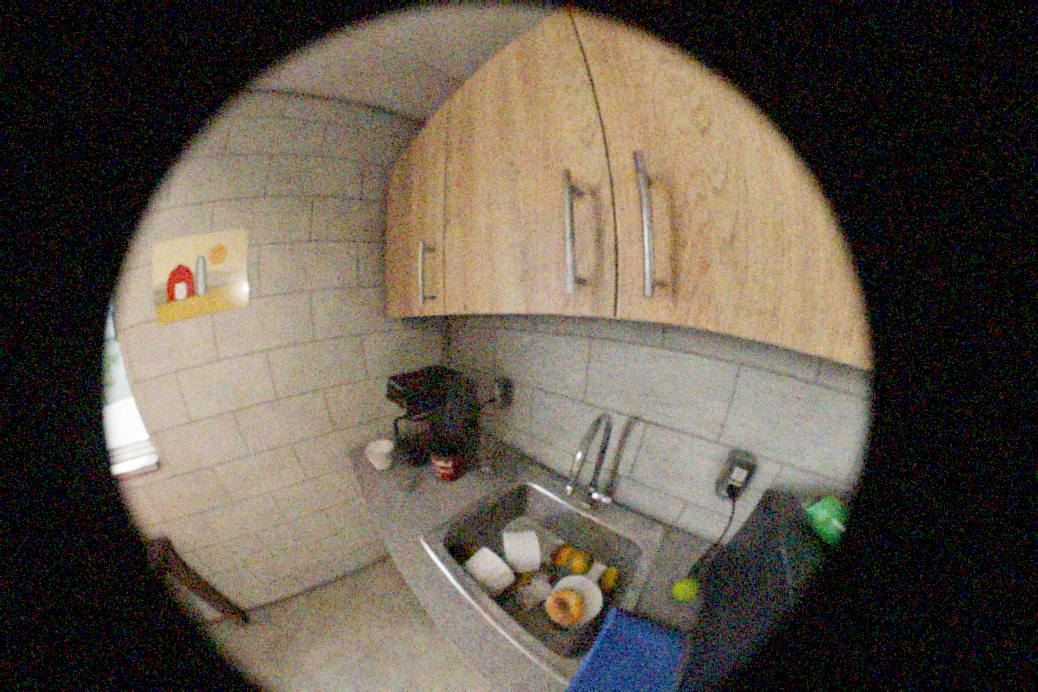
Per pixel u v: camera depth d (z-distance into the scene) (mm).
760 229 89
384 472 760
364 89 367
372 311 850
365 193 663
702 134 85
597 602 351
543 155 236
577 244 253
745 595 117
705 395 382
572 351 647
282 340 618
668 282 184
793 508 139
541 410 786
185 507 320
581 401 657
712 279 147
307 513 759
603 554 523
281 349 621
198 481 384
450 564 432
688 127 91
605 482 633
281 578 626
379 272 824
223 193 279
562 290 289
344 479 889
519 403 862
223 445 479
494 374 937
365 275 787
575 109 168
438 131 389
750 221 94
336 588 815
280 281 559
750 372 289
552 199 255
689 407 417
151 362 233
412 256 603
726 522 331
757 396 281
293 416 694
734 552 218
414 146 490
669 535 430
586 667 177
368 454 739
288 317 616
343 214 639
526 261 320
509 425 932
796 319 85
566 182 196
